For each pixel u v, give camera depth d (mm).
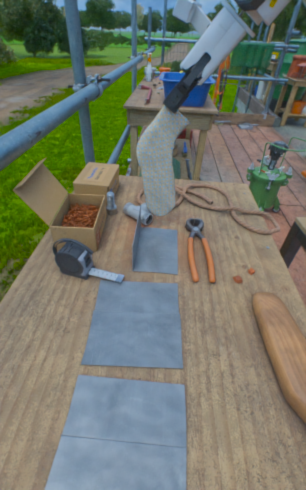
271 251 633
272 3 349
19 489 290
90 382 380
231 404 366
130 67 1777
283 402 371
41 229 5787
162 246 628
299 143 3791
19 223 5924
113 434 332
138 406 358
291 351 391
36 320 458
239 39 386
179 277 553
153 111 1634
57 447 321
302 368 371
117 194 823
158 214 661
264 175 1996
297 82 4052
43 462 309
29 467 305
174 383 385
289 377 364
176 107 494
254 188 2088
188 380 389
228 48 386
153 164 571
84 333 443
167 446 324
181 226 700
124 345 426
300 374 364
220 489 297
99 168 799
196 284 540
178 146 2846
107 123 12709
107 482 296
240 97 6405
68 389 373
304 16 42100
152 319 467
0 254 5084
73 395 366
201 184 879
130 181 898
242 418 353
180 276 556
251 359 419
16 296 497
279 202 2393
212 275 543
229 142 3690
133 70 2468
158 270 565
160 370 399
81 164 8714
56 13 43910
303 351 391
